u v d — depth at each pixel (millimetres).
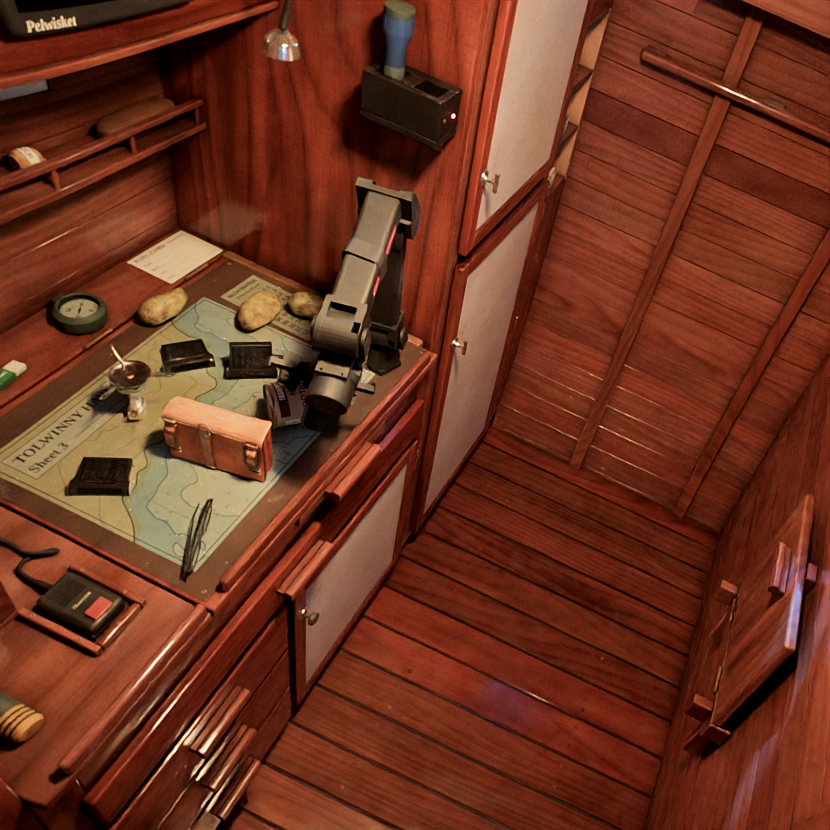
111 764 996
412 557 2178
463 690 1952
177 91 1368
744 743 1394
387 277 1262
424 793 1754
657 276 2168
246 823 1602
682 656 2213
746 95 1761
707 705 1516
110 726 899
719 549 2467
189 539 1087
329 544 1349
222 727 1215
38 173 1094
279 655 1431
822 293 2067
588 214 2143
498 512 2378
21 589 989
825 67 1719
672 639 2243
